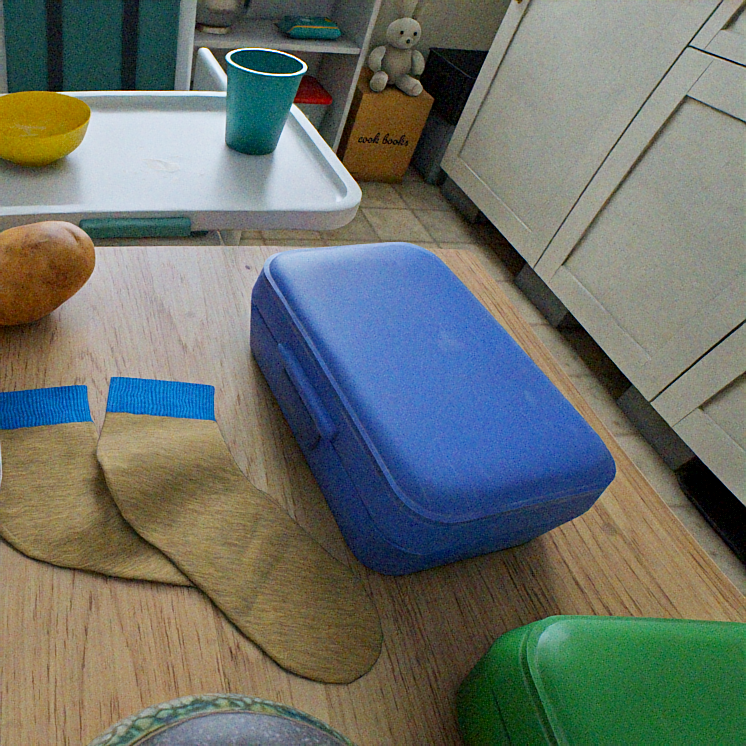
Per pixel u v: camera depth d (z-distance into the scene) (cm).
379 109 188.0
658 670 20.0
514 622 28.5
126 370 40.5
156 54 91.8
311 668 27.1
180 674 27.2
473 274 48.7
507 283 169.9
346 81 184.5
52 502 33.3
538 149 150.5
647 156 120.1
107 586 30.2
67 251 39.3
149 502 32.2
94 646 28.1
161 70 93.5
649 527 32.1
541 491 25.7
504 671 21.9
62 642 28.2
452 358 31.1
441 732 25.1
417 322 33.1
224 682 26.9
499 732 21.7
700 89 108.7
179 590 30.1
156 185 57.3
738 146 103.4
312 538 31.9
